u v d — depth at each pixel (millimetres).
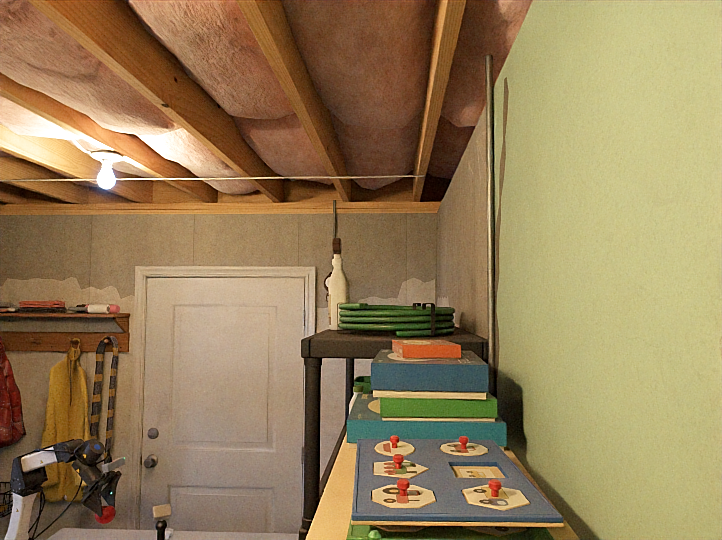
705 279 392
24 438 3091
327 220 3059
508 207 1082
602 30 589
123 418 3062
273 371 3038
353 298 3022
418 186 2693
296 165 2551
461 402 907
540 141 842
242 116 1989
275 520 2973
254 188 3025
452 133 2147
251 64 1539
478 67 1400
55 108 1715
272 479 2988
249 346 3045
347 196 2997
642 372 492
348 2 1206
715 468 379
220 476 3007
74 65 1361
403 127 2195
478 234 1479
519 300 984
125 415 3062
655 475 467
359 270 3030
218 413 3032
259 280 3062
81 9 1161
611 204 564
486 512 543
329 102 1807
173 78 1640
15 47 1253
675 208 434
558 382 747
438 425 903
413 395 912
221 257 3085
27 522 1992
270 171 2904
